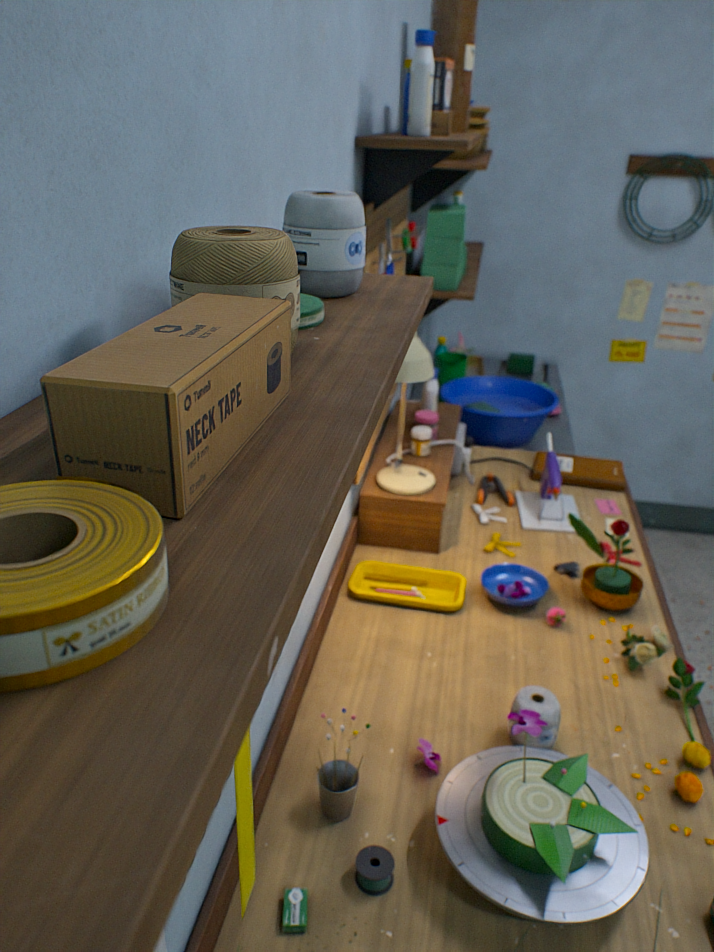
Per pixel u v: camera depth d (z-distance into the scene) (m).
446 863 1.041
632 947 0.941
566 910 0.913
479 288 3.381
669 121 2.984
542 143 3.096
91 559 0.244
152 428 0.306
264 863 1.034
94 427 0.312
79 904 0.167
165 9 0.580
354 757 1.208
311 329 0.613
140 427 0.307
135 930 0.163
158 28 0.571
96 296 0.521
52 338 0.473
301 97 0.986
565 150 3.092
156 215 0.600
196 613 0.264
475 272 2.592
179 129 0.626
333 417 0.437
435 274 2.289
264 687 0.253
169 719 0.218
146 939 0.168
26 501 0.278
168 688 0.230
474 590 1.642
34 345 0.455
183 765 0.203
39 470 0.365
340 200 0.680
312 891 0.999
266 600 0.272
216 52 0.688
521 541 1.836
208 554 0.300
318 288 0.707
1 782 0.197
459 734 1.258
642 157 3.037
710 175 2.991
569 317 3.362
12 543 0.272
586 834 0.960
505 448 2.545
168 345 0.352
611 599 1.548
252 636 0.254
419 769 1.189
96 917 0.164
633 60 2.922
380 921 0.964
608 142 3.052
